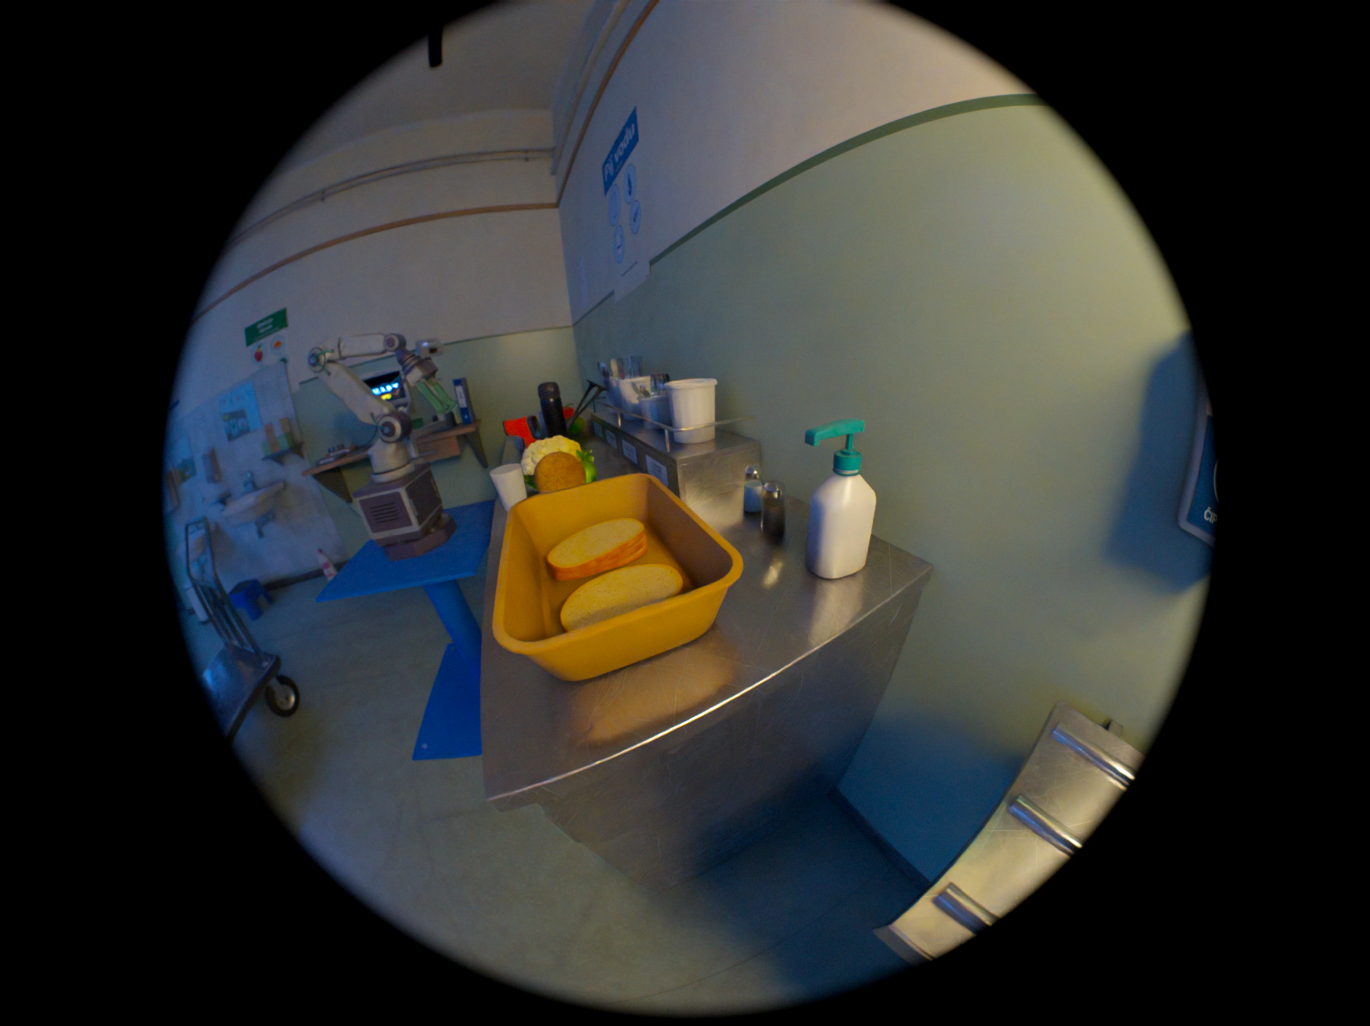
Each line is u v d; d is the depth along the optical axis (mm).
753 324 620
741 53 366
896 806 525
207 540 585
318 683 1032
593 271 1497
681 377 952
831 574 405
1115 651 193
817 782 567
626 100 762
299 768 615
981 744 355
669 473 664
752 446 687
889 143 278
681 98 555
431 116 1218
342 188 1146
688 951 399
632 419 1035
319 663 1144
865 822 615
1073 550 244
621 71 722
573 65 1076
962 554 370
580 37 900
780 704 330
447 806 707
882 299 381
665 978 324
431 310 1815
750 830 509
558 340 2273
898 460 429
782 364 582
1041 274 209
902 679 490
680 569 446
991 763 336
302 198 991
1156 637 146
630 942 420
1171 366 115
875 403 439
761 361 631
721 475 674
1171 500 138
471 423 1981
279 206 909
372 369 1744
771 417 649
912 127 243
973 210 240
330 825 477
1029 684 293
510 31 721
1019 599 306
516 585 342
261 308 1153
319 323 1454
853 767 644
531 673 308
